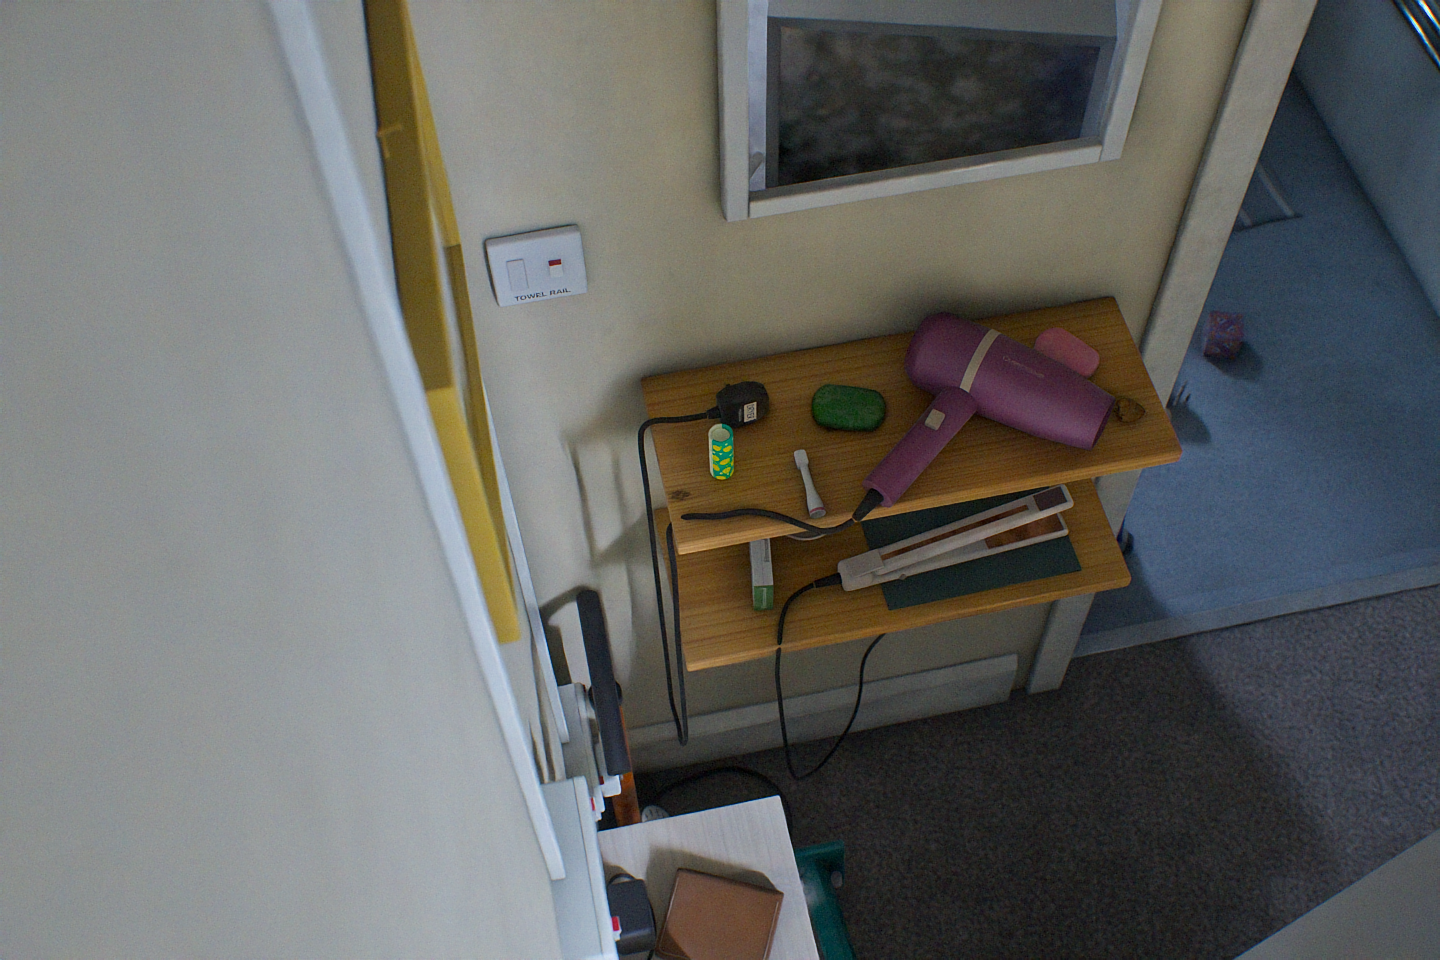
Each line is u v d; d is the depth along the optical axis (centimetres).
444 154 132.5
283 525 36.1
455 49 123.5
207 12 38.0
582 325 155.1
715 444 151.7
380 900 39.9
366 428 55.3
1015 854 238.5
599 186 139.6
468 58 124.5
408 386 65.8
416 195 80.7
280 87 48.7
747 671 227.6
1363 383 286.4
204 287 32.1
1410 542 267.9
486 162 134.3
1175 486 274.5
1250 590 263.1
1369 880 148.5
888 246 154.9
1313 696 252.3
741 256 151.5
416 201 80.5
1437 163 286.1
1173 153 152.1
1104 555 181.7
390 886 41.9
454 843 58.9
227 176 36.9
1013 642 238.7
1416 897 147.5
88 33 26.2
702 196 143.4
